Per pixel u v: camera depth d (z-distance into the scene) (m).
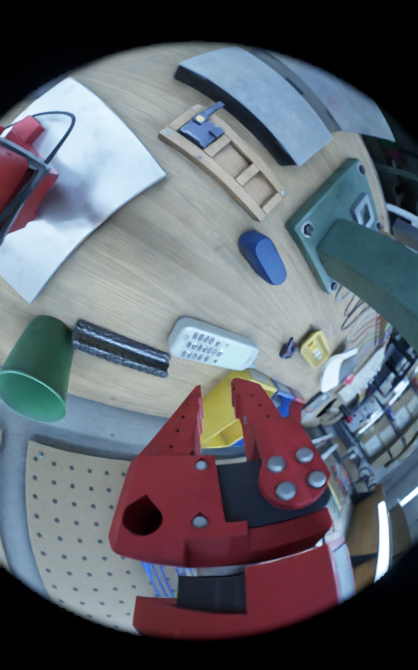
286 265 0.216
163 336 0.236
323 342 0.333
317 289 0.257
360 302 0.320
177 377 0.293
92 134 0.066
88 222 0.119
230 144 0.106
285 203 0.161
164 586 0.084
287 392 0.395
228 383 0.319
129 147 0.087
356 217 0.152
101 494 0.166
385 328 0.389
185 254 0.178
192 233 0.166
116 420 0.288
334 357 0.402
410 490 0.701
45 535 0.070
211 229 0.167
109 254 0.156
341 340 0.392
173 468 0.053
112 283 0.175
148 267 0.176
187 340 0.220
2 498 0.067
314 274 0.227
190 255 0.180
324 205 0.146
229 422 0.286
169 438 0.074
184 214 0.151
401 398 1.960
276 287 0.235
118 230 0.144
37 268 0.124
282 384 0.414
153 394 0.305
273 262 0.170
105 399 0.283
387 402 2.199
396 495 0.952
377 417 2.146
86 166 0.086
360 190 0.131
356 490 0.662
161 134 0.085
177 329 0.219
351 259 0.139
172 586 0.088
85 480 0.167
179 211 0.148
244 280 0.216
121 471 0.213
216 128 0.084
